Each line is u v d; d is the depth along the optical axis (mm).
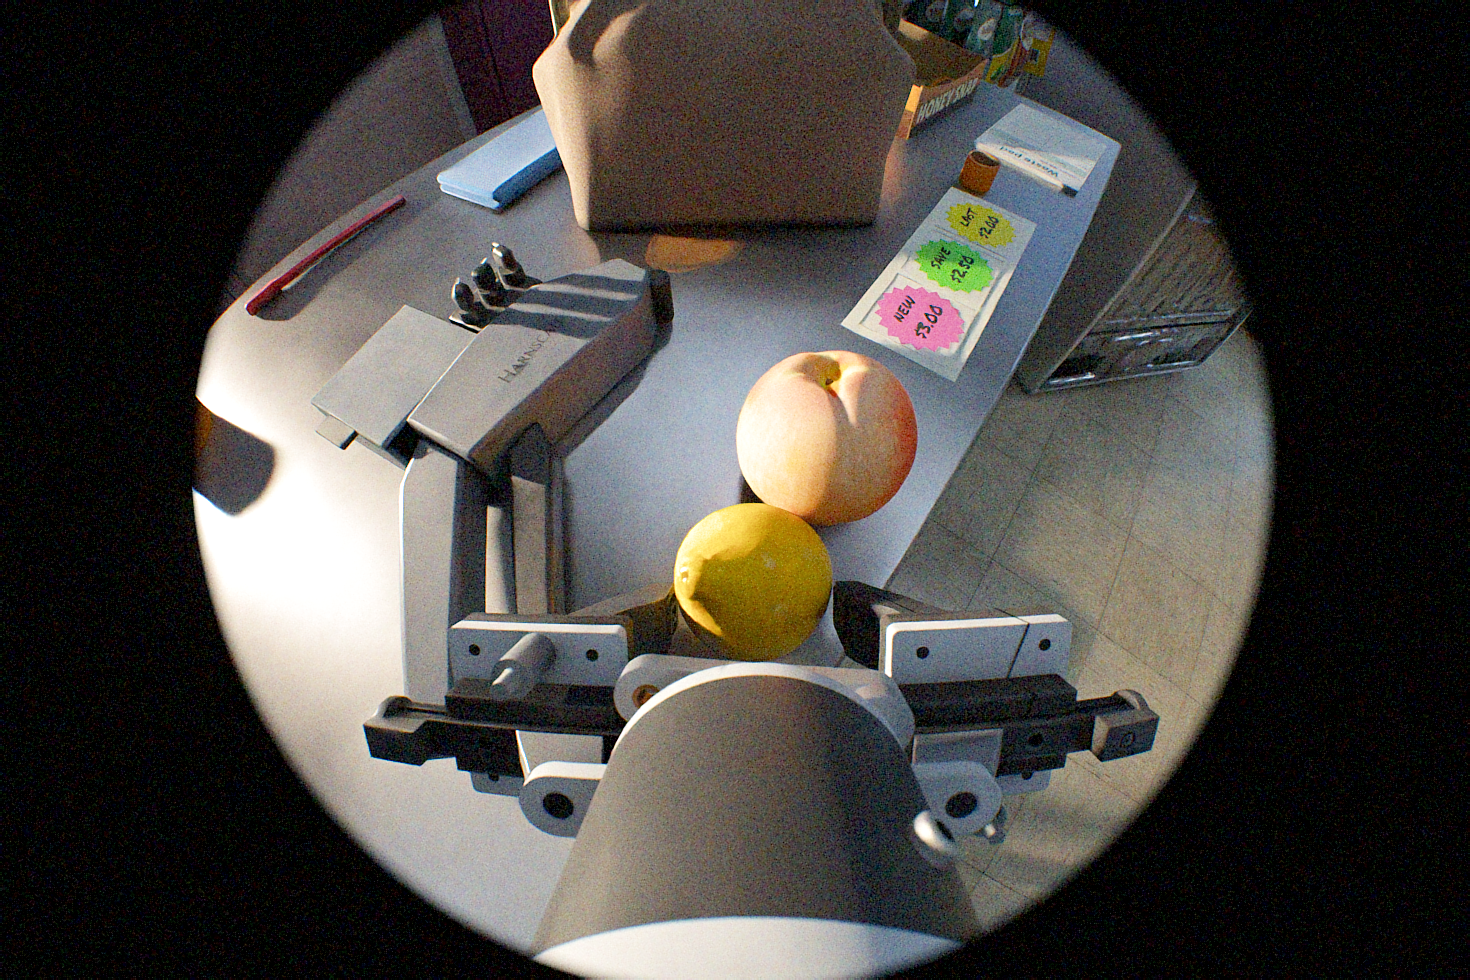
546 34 1452
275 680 178
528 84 1530
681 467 235
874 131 270
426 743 95
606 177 284
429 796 163
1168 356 1284
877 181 302
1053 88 946
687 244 317
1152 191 788
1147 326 1101
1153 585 1063
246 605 193
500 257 229
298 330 279
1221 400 1361
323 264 311
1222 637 989
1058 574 1079
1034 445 1253
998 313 293
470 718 97
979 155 357
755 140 266
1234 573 1071
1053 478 1205
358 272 305
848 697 75
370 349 221
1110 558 1098
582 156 274
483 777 107
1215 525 1141
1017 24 585
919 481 234
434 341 223
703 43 225
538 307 232
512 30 1349
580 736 94
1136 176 814
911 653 101
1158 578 1072
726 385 260
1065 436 1270
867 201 311
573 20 217
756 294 295
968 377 267
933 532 1128
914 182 364
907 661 101
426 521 183
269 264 1360
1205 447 1266
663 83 238
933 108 396
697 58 229
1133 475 1214
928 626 102
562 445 240
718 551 148
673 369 265
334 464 232
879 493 177
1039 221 347
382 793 161
